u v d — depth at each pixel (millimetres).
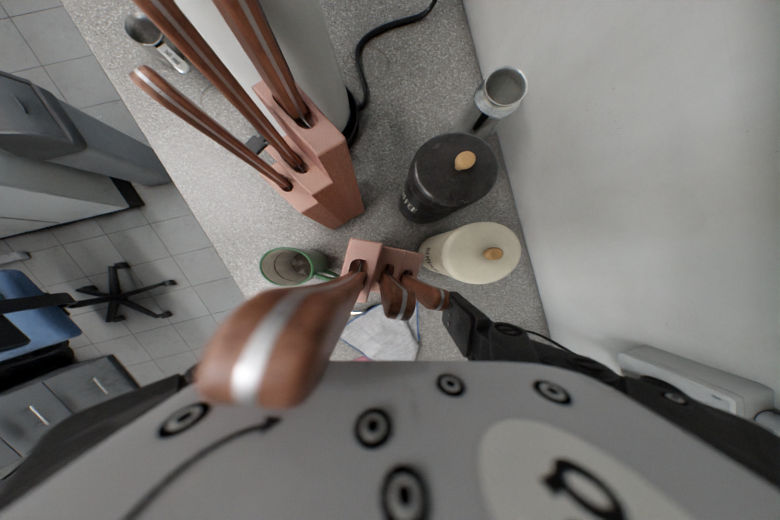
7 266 1119
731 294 170
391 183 331
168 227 1138
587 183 237
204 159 305
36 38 937
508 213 355
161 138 295
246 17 69
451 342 398
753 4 118
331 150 127
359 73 291
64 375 1052
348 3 279
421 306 378
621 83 179
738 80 131
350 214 304
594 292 285
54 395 1001
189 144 299
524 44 239
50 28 934
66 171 846
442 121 318
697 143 155
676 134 163
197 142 299
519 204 348
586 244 268
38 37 937
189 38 67
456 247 214
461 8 290
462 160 178
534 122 266
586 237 264
